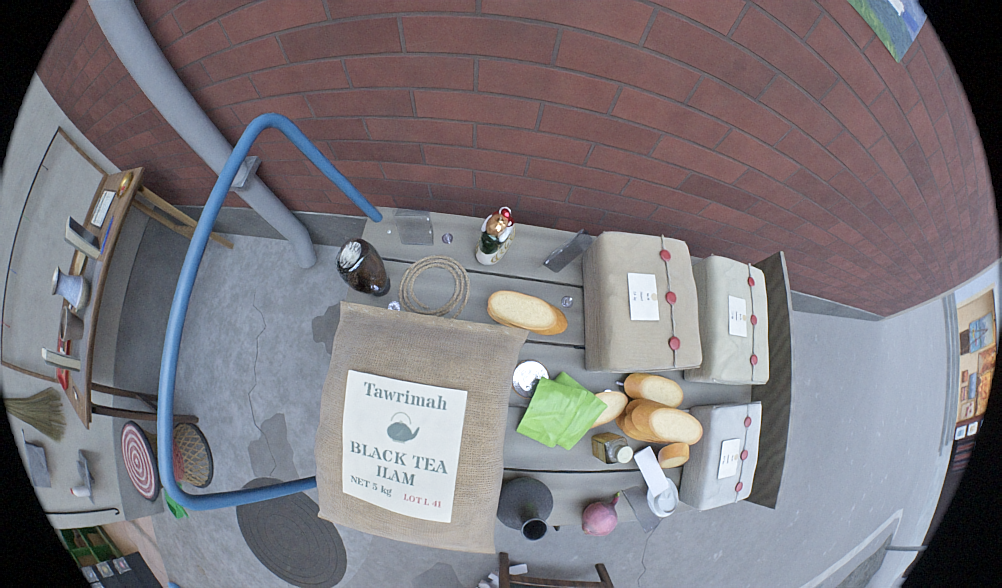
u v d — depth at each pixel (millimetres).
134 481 449
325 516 386
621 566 891
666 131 470
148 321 890
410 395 374
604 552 917
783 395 472
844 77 188
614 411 528
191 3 182
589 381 579
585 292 602
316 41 350
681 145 492
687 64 329
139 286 824
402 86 459
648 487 514
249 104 463
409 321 500
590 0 278
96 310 395
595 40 337
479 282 625
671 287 498
